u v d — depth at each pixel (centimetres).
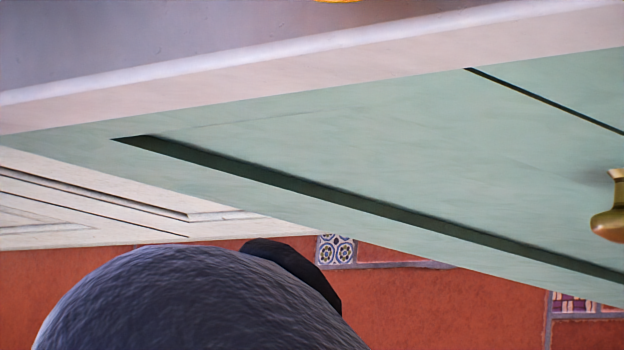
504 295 151.1
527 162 68.1
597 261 98.3
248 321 9.2
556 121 60.3
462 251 94.7
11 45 56.5
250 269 9.8
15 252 209.5
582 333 143.8
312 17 45.6
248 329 9.1
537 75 54.0
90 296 9.6
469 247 92.9
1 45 56.9
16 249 207.8
